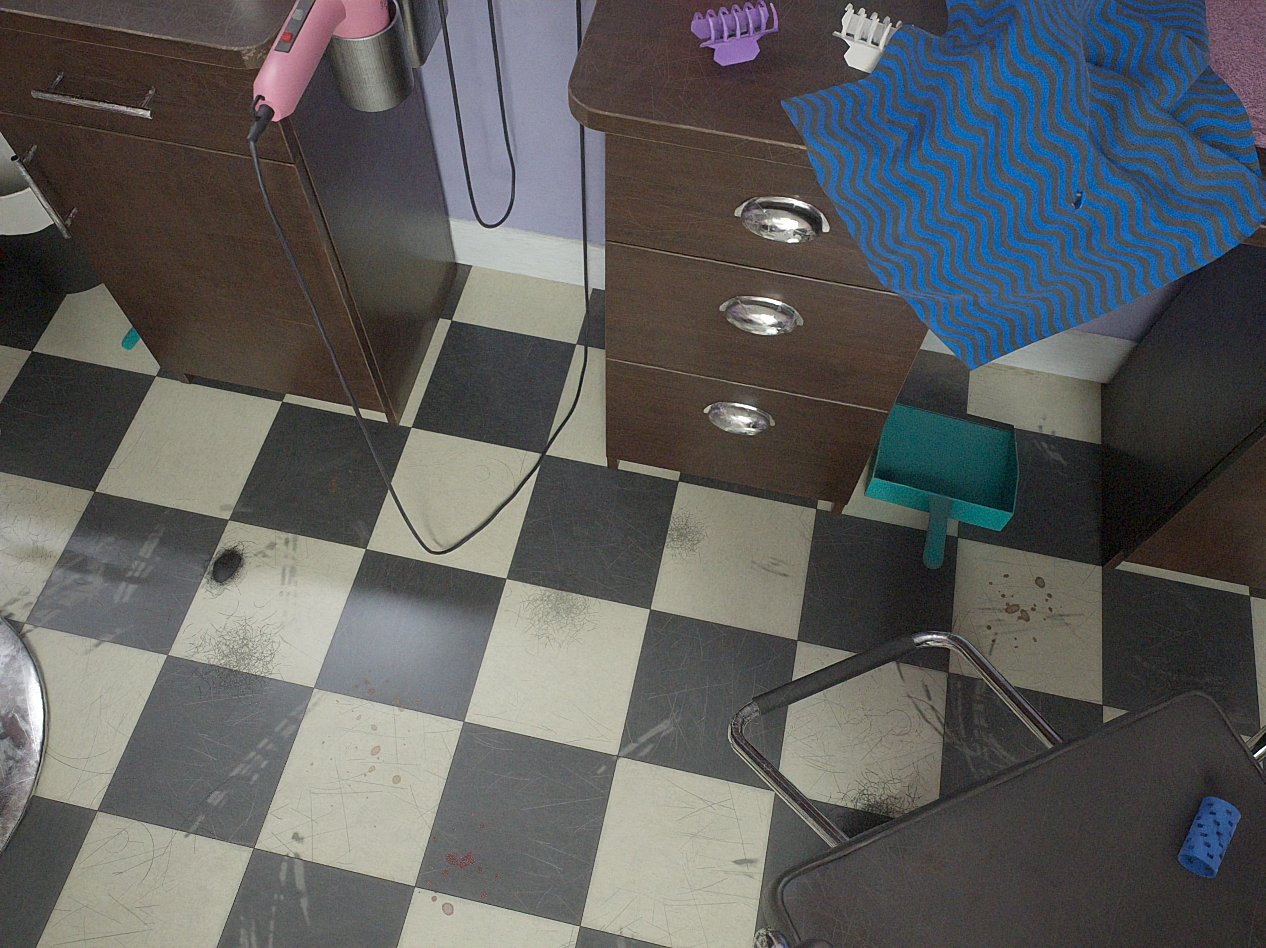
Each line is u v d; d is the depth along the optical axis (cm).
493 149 167.9
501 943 138.1
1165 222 94.3
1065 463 175.8
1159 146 94.1
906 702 155.2
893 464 174.6
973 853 94.6
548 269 189.7
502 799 147.1
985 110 92.0
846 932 91.3
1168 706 102.6
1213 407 139.2
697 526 168.5
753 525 168.8
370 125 138.9
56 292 187.4
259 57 103.0
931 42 95.5
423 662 156.5
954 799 97.6
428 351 183.9
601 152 163.4
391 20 112.2
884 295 117.7
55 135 124.6
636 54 102.5
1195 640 161.0
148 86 113.8
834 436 145.8
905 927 91.3
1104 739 100.7
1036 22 89.3
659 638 159.1
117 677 154.3
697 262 119.7
